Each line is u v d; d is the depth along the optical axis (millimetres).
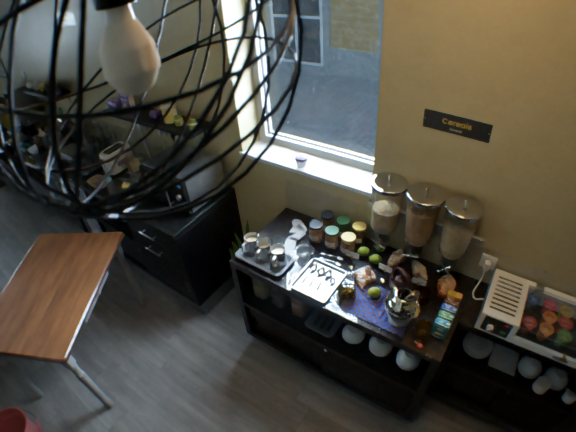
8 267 3508
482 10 1187
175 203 2510
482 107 1400
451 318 1603
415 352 1620
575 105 1167
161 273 2934
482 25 1219
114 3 300
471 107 1429
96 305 3076
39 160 3386
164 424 2254
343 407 2287
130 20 323
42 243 2596
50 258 2460
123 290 3198
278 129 355
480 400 1988
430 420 2149
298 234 2250
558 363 1456
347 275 2004
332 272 2017
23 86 3873
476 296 1812
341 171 2176
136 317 2961
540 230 1524
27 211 4289
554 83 1175
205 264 2724
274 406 2329
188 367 2589
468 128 1485
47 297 2175
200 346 2724
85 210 298
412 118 1621
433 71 1440
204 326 2864
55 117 214
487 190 1590
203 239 2612
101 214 299
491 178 1547
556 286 1613
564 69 1127
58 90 3356
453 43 1324
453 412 2167
